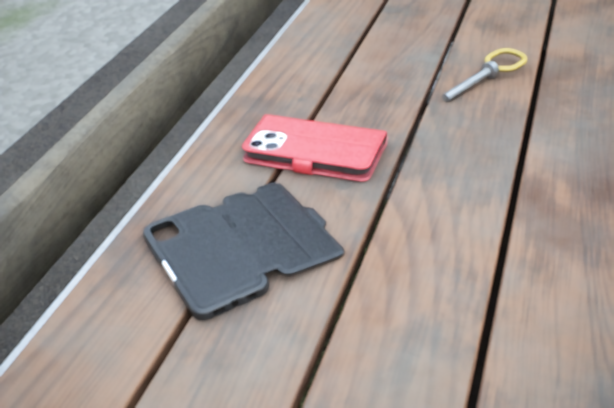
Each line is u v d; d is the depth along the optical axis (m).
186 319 0.689
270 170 0.855
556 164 0.824
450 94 0.942
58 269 1.547
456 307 0.662
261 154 0.854
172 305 0.691
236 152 0.890
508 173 0.816
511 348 0.622
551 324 0.639
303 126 0.888
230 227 0.757
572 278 0.682
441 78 0.997
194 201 0.818
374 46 1.089
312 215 0.777
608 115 0.896
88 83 2.209
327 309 0.672
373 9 1.196
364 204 0.791
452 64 1.026
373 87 0.991
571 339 0.625
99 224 1.659
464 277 0.691
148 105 1.203
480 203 0.777
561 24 1.103
